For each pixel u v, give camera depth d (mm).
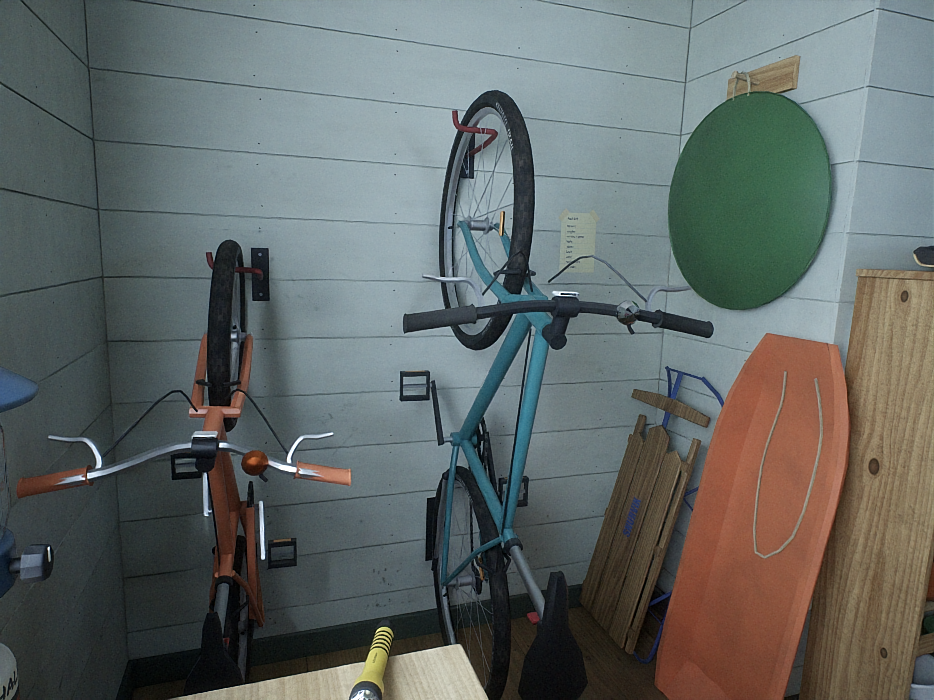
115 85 1587
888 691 1511
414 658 714
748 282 1793
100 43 1561
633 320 1105
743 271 1790
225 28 1648
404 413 2004
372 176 1841
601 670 1999
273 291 1804
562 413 2203
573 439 2237
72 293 1390
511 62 1923
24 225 1119
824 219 1564
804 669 1749
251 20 1665
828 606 1669
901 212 1605
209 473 1287
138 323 1700
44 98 1238
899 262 1634
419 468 2055
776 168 1640
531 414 1279
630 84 2071
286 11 1690
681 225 2031
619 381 2262
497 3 1877
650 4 2045
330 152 1790
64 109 1363
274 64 1702
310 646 2017
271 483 1898
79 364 1430
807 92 1664
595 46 2006
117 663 1719
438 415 1763
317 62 1737
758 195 1693
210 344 1309
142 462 1069
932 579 1494
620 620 2035
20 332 1089
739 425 1853
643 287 2226
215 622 1213
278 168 1751
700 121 2071
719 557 1894
